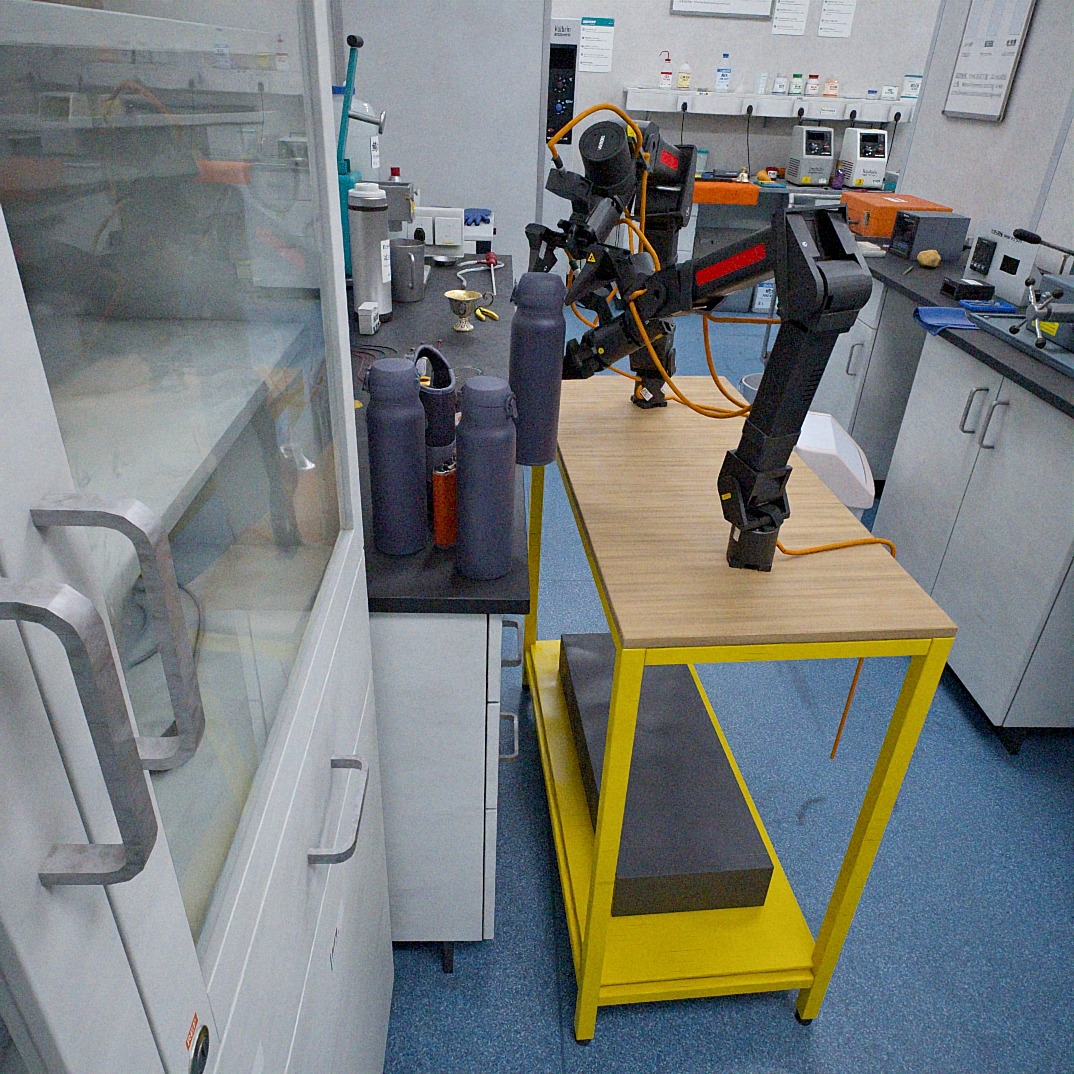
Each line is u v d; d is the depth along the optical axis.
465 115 3.361
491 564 1.080
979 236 2.583
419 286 2.321
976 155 3.311
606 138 1.056
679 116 5.538
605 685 1.768
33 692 0.273
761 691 2.162
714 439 1.470
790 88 5.354
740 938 1.375
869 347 2.870
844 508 1.254
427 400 1.149
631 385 1.702
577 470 1.332
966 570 2.072
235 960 0.501
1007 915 1.608
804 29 5.311
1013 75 3.054
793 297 0.892
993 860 1.721
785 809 1.817
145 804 0.275
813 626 0.980
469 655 1.111
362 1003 1.028
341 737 0.847
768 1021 1.408
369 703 1.040
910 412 2.366
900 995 1.458
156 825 0.284
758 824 1.586
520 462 1.184
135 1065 0.359
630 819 1.455
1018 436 1.877
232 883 0.513
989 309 2.298
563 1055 1.345
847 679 2.221
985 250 2.529
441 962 1.475
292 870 0.644
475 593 1.063
